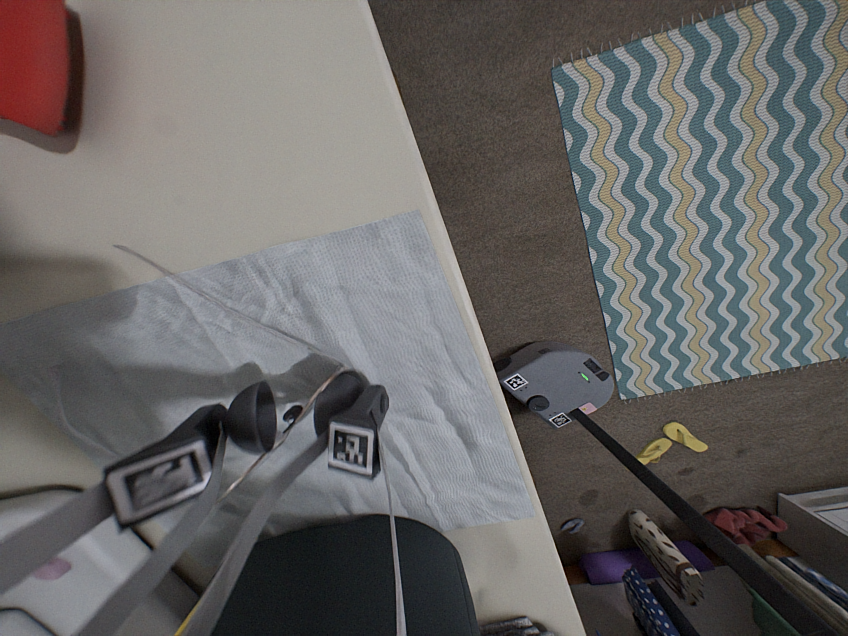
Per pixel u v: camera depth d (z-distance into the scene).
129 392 0.145
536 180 0.758
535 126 0.717
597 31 0.653
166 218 0.117
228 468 0.161
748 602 1.026
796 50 0.657
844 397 0.964
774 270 0.824
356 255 0.120
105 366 0.140
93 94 0.103
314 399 0.098
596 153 0.732
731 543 0.388
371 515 0.169
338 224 0.117
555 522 1.184
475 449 0.154
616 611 1.086
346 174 0.111
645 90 0.686
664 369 0.936
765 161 0.732
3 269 0.126
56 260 0.124
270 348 0.136
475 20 0.650
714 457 1.058
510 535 0.177
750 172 0.741
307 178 0.112
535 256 0.824
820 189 0.752
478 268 0.838
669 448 1.047
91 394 0.146
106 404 0.148
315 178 0.112
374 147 0.108
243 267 0.123
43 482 0.168
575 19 0.647
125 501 0.062
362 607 0.120
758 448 1.041
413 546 0.151
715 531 0.408
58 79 0.091
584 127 0.714
